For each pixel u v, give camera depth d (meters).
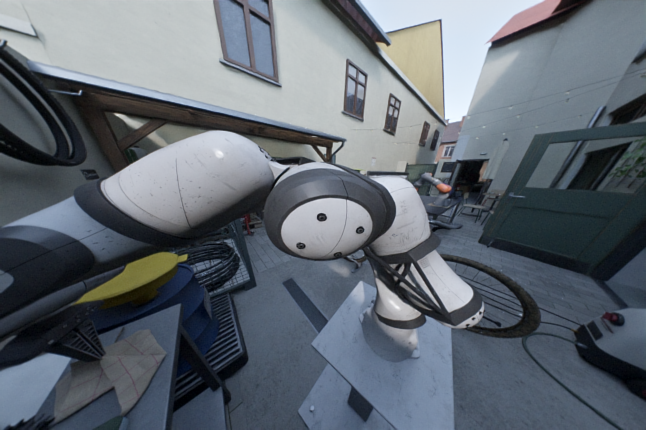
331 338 0.425
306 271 1.617
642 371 0.674
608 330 0.772
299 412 0.641
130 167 0.116
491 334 0.886
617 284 1.456
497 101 4.671
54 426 0.217
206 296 0.842
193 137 0.119
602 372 0.778
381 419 0.624
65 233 0.102
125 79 1.843
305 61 3.163
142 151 1.730
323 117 3.893
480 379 0.762
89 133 1.197
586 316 1.116
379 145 5.980
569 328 0.935
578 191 1.549
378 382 0.333
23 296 0.097
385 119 5.662
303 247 0.096
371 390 0.320
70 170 0.916
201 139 0.115
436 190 6.557
